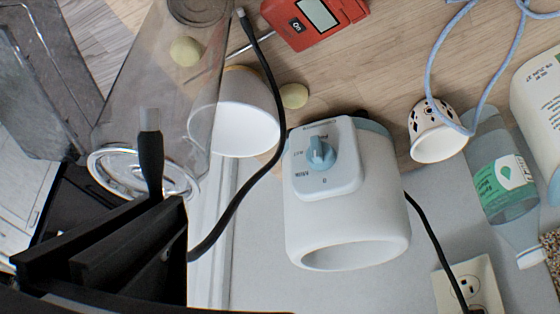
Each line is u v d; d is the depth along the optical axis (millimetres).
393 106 386
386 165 331
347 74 356
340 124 349
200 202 578
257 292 413
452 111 351
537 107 314
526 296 253
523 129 355
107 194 1821
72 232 66
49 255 52
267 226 504
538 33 337
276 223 502
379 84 365
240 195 198
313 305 368
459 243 353
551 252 271
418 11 316
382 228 269
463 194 403
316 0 287
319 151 305
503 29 331
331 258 328
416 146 358
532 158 385
